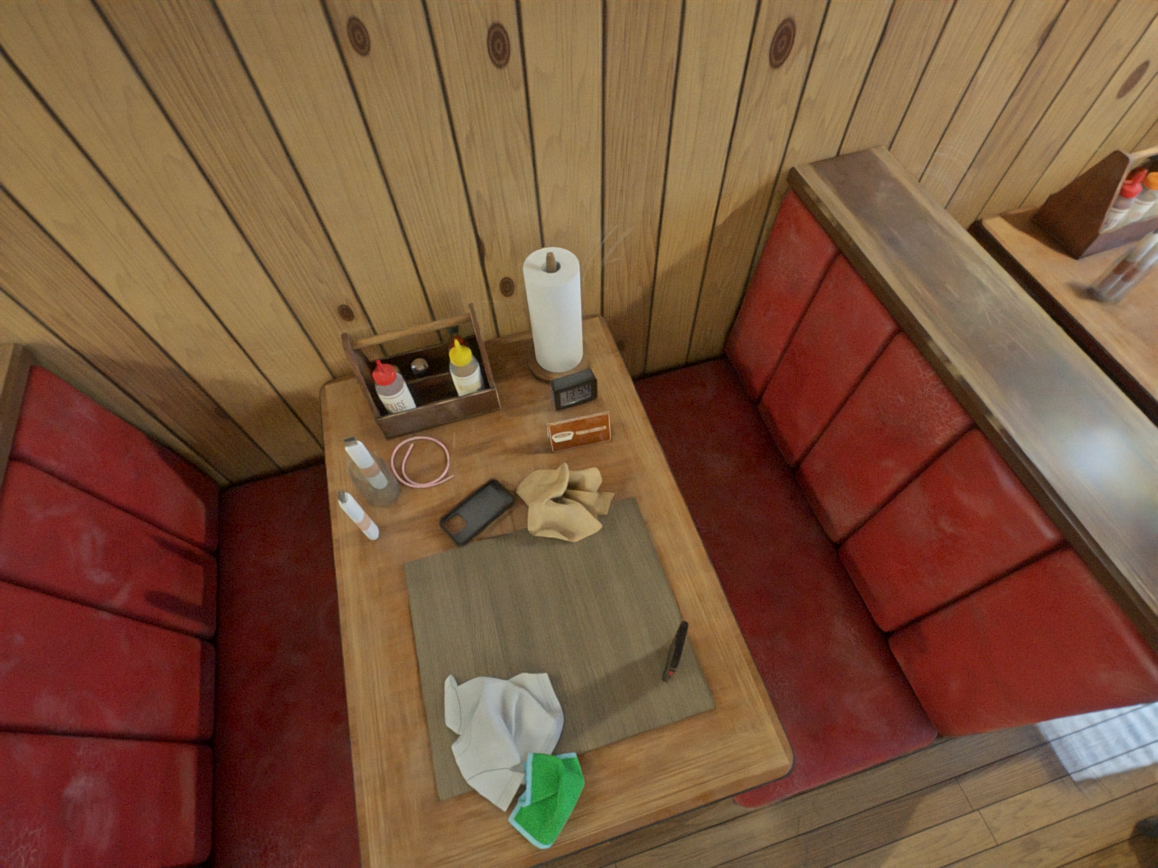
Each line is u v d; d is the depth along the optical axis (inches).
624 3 37.43
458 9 35.10
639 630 43.85
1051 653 37.24
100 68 32.52
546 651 43.32
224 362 52.06
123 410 53.27
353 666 43.42
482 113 40.57
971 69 49.24
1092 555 33.47
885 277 44.39
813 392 55.38
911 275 44.40
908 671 50.98
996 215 65.80
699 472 63.86
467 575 46.50
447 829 38.01
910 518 46.68
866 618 55.28
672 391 69.43
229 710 53.08
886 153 52.06
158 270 43.21
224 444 60.97
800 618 55.33
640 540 47.48
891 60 46.35
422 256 48.85
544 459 51.83
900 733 50.37
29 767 35.15
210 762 49.66
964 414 40.14
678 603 44.93
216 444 60.62
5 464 40.03
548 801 38.39
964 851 60.29
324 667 54.69
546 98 40.99
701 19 39.61
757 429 66.31
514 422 53.94
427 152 41.72
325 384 56.98
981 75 50.04
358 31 34.56
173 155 37.17
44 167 35.67
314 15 33.32
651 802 38.37
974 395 38.83
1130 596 31.98
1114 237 60.50
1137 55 53.18
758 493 62.24
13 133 33.82
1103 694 34.59
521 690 41.27
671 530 47.99
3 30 30.11
